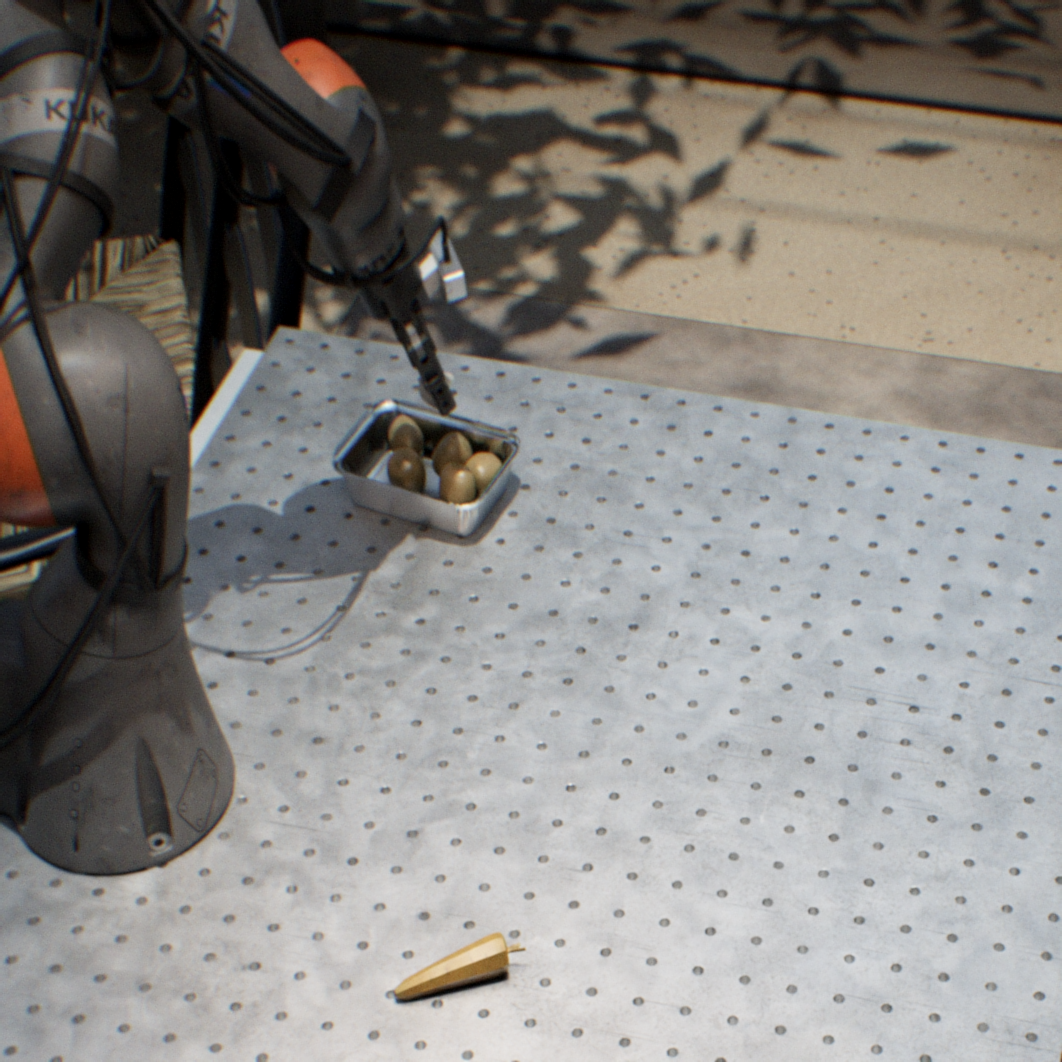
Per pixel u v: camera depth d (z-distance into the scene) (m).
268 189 3.825
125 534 2.628
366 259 3.004
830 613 3.091
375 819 2.837
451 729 2.942
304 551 3.173
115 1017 2.630
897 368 5.321
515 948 2.670
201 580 3.132
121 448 2.594
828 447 3.329
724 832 2.825
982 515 3.228
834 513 3.230
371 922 2.726
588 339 5.393
